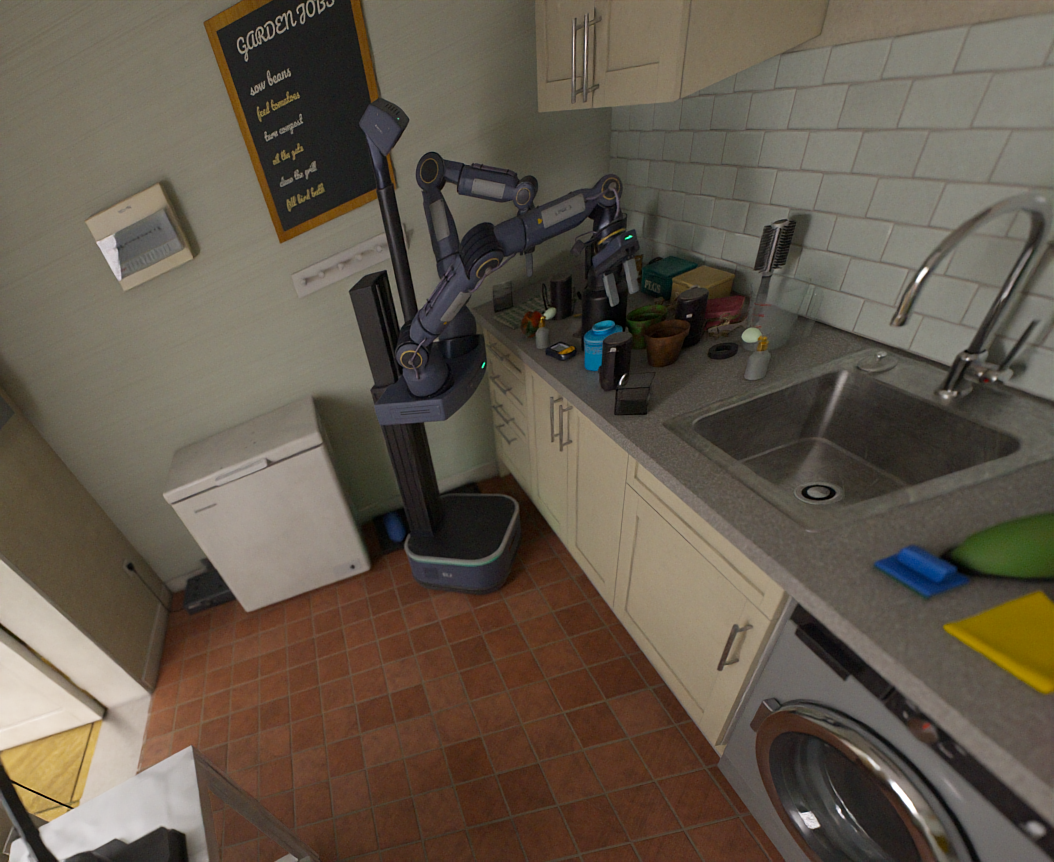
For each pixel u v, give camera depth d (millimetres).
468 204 1971
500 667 2009
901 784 836
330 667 2315
